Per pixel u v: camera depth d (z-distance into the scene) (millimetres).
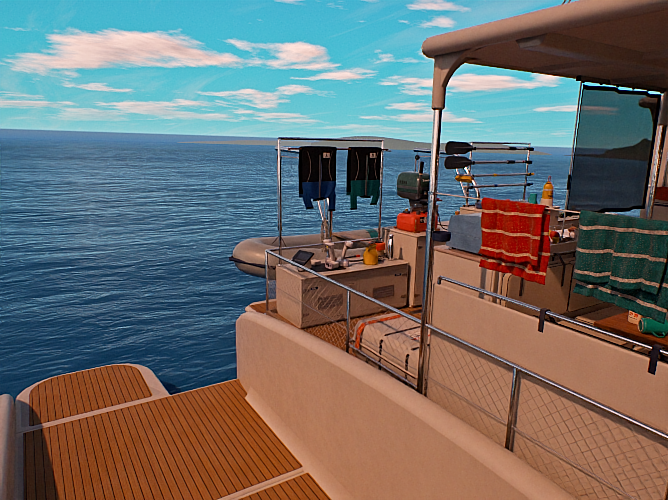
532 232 2056
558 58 2482
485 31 2055
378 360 3306
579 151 3271
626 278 1739
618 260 1774
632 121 3468
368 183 4713
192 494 3316
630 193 3610
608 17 1652
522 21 1905
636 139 3513
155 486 3386
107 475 3488
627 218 1731
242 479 3472
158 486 3387
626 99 3424
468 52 2272
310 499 3289
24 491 3317
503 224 2194
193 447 3823
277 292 4591
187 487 3382
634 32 1894
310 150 4303
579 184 3337
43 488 3348
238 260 5706
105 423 4125
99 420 4167
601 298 1871
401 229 4951
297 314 4279
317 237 6897
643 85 3455
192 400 4513
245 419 4220
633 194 3704
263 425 4136
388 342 3208
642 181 3752
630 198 3625
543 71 2756
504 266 2245
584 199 3372
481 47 2229
